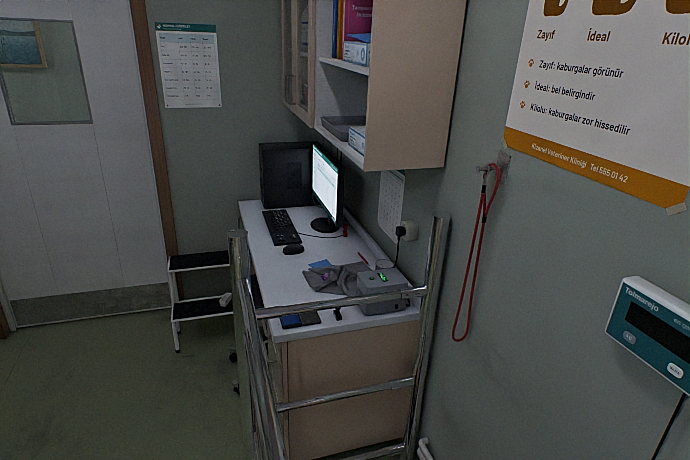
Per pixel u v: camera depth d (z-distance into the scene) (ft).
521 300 3.829
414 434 5.993
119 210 8.544
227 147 8.423
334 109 6.314
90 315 9.238
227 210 8.938
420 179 5.432
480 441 4.667
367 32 5.250
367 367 5.703
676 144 2.450
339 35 5.357
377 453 6.036
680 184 2.449
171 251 8.897
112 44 7.400
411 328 5.653
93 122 7.791
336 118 6.319
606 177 2.898
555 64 3.222
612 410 3.025
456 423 5.126
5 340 8.577
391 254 6.537
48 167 7.868
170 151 8.141
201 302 8.663
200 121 8.084
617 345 2.940
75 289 8.920
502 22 3.736
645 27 2.557
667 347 2.454
